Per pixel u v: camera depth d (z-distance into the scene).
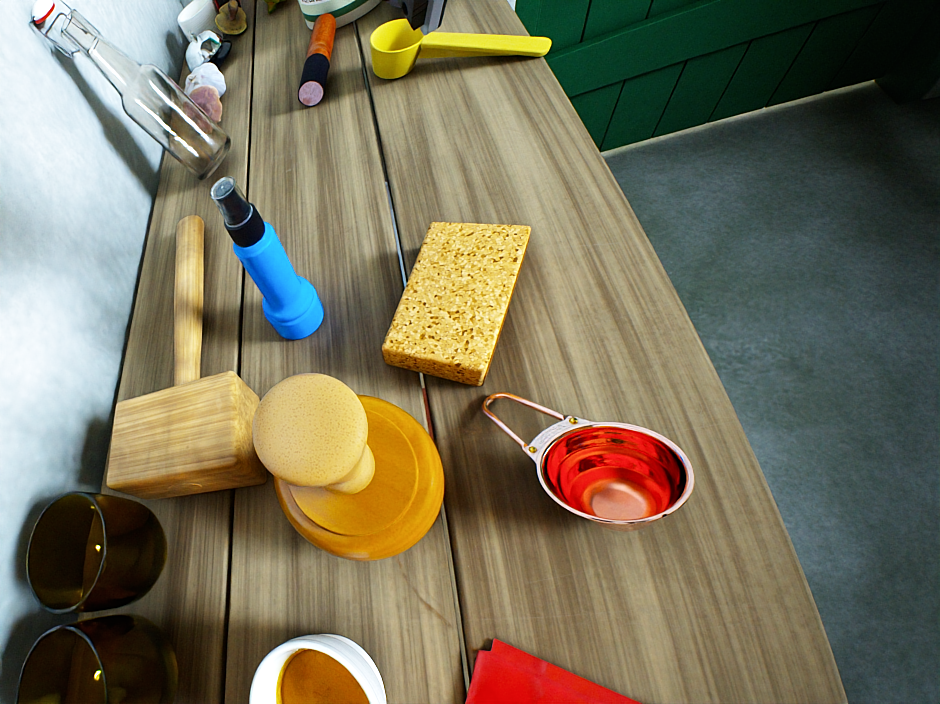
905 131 0.693
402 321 0.254
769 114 0.847
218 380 0.276
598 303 0.225
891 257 0.647
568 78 0.832
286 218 0.387
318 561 0.246
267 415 0.151
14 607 0.283
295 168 0.411
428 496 0.193
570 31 0.769
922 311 0.598
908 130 0.691
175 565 0.294
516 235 0.239
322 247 0.349
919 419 0.557
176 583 0.287
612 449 0.182
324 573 0.242
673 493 0.154
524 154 0.287
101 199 0.444
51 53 0.400
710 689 0.146
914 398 0.569
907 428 0.562
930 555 0.496
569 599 0.181
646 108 0.885
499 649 0.185
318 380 0.148
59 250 0.376
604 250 0.234
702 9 0.682
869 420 0.593
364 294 0.308
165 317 0.416
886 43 0.672
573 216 0.252
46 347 0.346
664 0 0.697
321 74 0.418
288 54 0.513
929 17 0.612
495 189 0.288
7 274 0.320
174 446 0.268
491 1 0.368
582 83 0.837
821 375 0.649
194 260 0.390
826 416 0.626
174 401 0.288
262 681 0.186
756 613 0.147
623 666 0.162
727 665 0.146
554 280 0.242
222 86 0.527
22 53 0.364
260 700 0.184
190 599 0.277
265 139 0.459
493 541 0.206
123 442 0.295
